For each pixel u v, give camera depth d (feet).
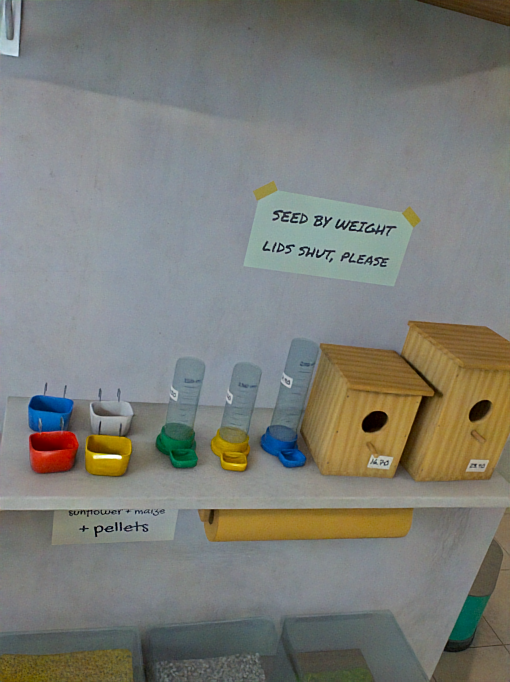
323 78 2.863
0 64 2.525
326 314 3.389
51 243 2.870
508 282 3.600
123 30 2.582
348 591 4.366
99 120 2.703
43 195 2.774
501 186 3.327
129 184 2.846
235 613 4.178
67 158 2.735
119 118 2.719
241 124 2.858
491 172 3.277
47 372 3.129
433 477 3.165
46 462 2.589
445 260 3.433
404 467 3.230
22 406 3.055
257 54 2.750
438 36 2.913
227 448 2.980
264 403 3.531
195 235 3.023
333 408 2.975
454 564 4.528
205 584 4.000
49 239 2.860
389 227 3.258
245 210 3.033
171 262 3.050
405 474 3.185
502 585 9.681
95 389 3.234
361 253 3.281
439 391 3.009
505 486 3.273
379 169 3.116
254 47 2.735
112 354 3.175
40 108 2.627
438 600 4.655
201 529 3.802
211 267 3.112
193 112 2.785
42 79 2.584
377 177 3.131
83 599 3.801
